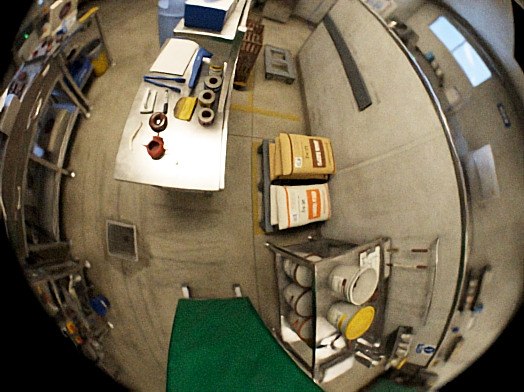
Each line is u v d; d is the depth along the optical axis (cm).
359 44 127.3
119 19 133.4
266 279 125.8
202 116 69.6
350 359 38.9
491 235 94.2
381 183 103.3
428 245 60.8
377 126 111.4
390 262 79.5
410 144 85.5
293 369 23.2
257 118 183.3
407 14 261.0
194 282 99.2
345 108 144.8
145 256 89.0
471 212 150.3
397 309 58.2
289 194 120.4
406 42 294.1
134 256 85.8
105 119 105.3
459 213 49.0
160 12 89.7
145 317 58.1
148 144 52.4
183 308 61.4
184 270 100.3
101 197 85.2
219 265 115.2
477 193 120.4
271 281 126.6
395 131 96.8
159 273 88.5
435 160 68.8
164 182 54.7
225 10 32.1
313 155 128.1
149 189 112.3
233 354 30.5
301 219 118.4
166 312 72.4
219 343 37.4
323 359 41.4
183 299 72.8
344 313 50.9
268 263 133.1
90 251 58.6
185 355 21.6
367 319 46.6
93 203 78.4
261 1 276.3
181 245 108.4
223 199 139.3
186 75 73.7
